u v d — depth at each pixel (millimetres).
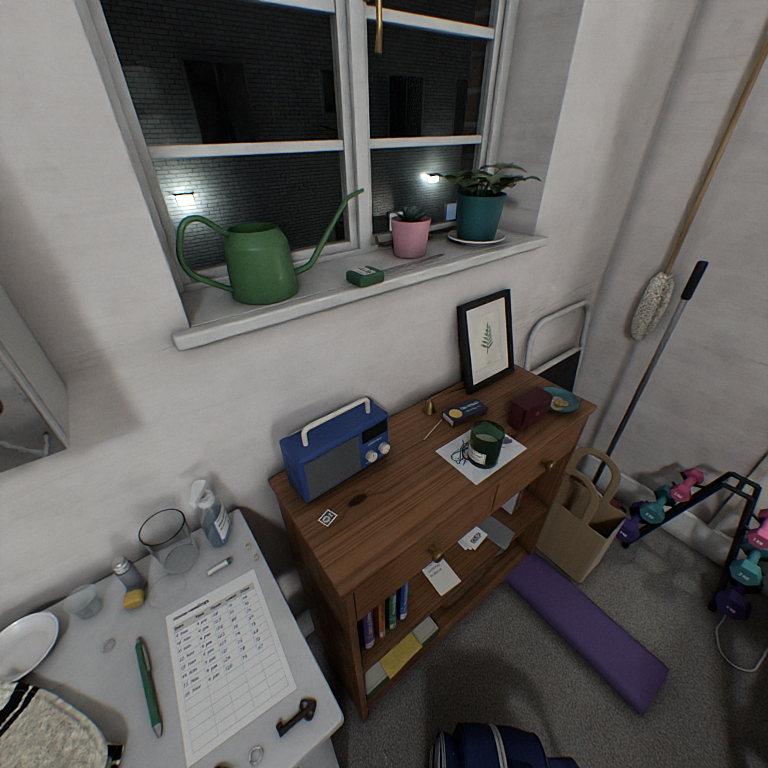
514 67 893
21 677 526
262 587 644
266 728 493
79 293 470
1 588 581
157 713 501
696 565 1435
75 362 502
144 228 480
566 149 922
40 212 416
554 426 921
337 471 740
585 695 1112
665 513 1388
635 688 1079
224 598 629
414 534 681
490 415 958
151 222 481
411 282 773
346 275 718
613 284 1395
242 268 603
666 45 973
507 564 1370
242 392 681
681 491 1211
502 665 1176
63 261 447
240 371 659
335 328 743
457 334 1004
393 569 688
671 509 1364
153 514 686
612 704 1094
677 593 1351
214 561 684
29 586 607
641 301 1276
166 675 542
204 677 539
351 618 675
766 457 1197
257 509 847
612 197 1167
